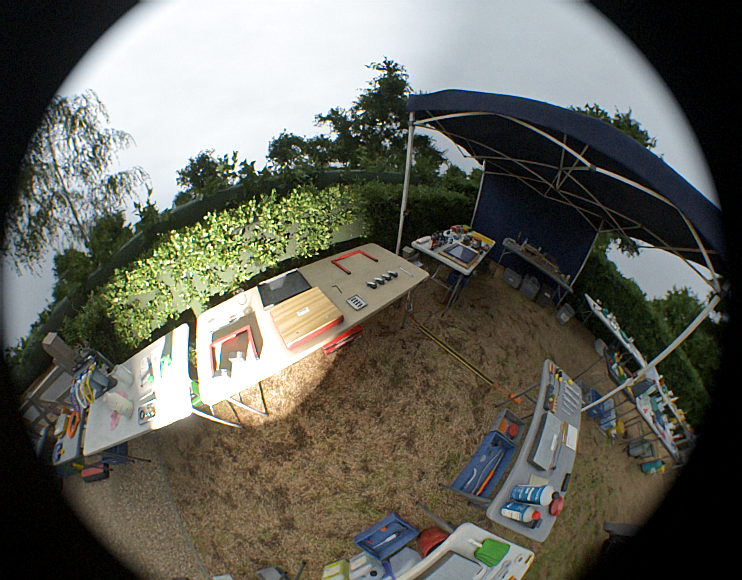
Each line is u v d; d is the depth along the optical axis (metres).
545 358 1.286
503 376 1.255
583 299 1.519
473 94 0.414
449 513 0.327
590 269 1.240
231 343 0.738
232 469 0.501
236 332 0.779
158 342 0.567
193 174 15.876
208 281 0.946
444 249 1.697
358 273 1.296
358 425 1.035
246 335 0.797
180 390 0.421
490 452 0.671
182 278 0.794
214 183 3.250
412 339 1.704
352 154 36.847
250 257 1.187
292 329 0.796
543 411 0.376
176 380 0.450
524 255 2.080
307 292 1.017
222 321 0.844
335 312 0.903
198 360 0.599
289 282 1.178
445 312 2.016
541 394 0.462
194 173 15.596
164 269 0.649
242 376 0.609
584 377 0.766
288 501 0.433
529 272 2.565
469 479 0.535
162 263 0.604
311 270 1.310
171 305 0.775
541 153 0.953
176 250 0.768
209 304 1.007
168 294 0.696
